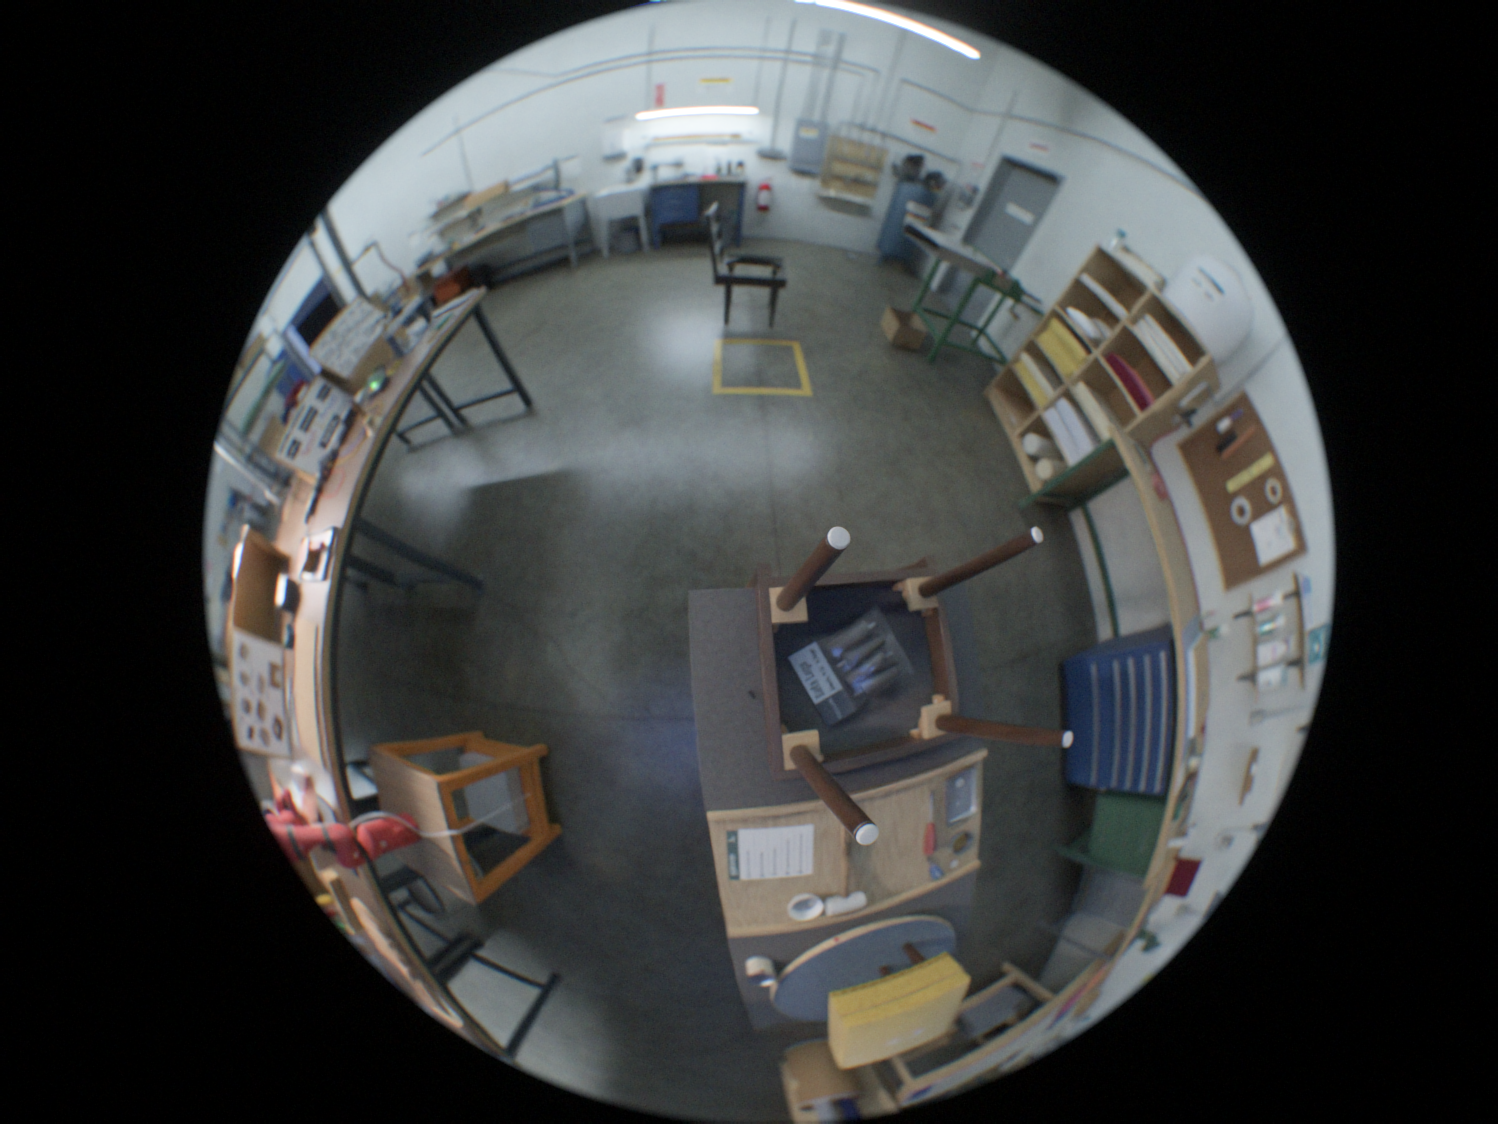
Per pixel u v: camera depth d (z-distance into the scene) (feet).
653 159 4.790
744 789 1.974
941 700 2.160
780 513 4.760
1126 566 4.151
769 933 1.454
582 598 4.013
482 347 5.605
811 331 6.474
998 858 3.156
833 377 5.938
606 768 3.325
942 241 3.825
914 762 2.144
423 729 2.798
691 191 5.746
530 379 5.228
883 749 1.972
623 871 2.785
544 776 3.107
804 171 5.992
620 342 5.762
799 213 7.940
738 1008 1.694
